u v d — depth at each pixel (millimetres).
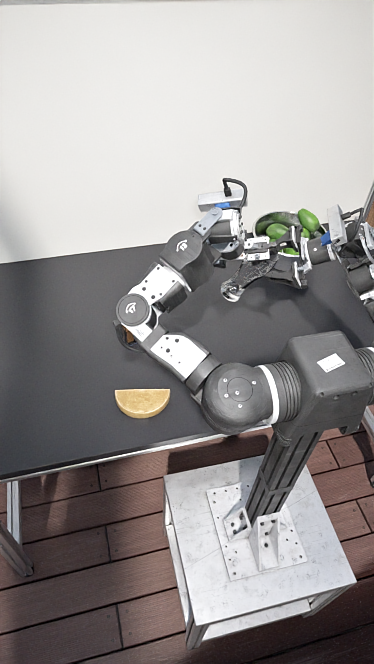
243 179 1467
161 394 1128
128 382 1184
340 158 1499
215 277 1471
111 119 1223
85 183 1342
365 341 1312
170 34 1107
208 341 1288
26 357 1225
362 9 1172
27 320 1314
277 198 1557
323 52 1229
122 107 1207
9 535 1360
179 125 1282
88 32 1061
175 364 736
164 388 1176
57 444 1060
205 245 775
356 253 966
